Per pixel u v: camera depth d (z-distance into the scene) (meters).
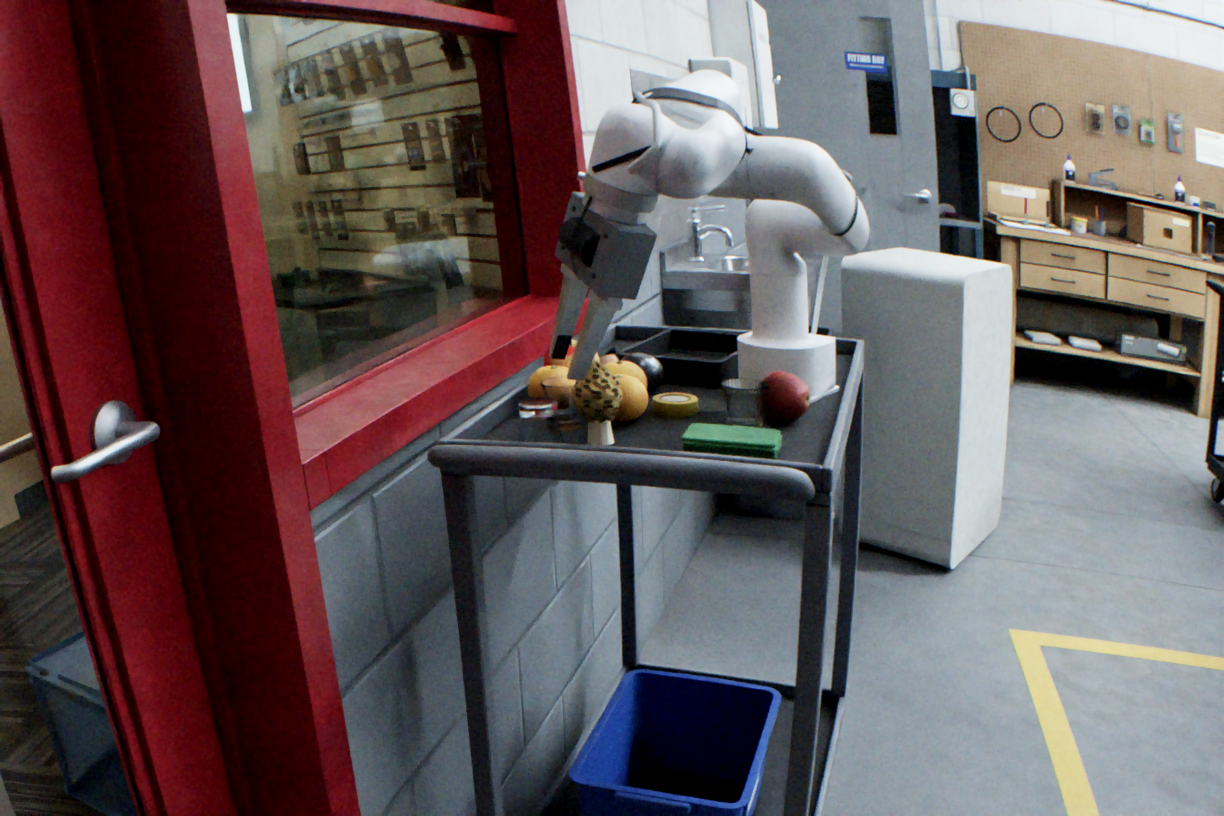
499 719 1.714
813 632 1.093
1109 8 3.377
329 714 1.200
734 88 0.953
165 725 1.146
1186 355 4.252
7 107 0.757
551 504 1.785
